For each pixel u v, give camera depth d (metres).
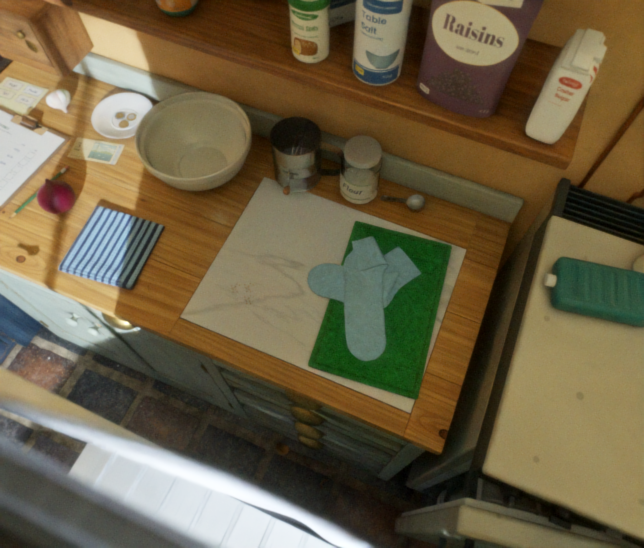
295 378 0.974
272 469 1.725
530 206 1.106
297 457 1.746
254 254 1.094
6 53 1.189
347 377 0.973
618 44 0.747
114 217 1.115
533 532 0.809
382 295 1.034
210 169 1.182
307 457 1.747
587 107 0.853
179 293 1.048
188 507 0.860
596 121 0.868
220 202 1.152
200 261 1.083
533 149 0.691
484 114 0.706
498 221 1.151
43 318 1.665
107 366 1.869
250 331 1.014
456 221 1.147
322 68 0.747
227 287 1.057
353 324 1.019
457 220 1.148
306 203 1.158
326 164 1.210
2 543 0.089
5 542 0.089
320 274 1.072
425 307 1.044
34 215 1.123
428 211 1.157
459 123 0.706
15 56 1.185
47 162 1.188
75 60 1.192
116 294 1.043
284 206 1.152
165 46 1.135
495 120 0.710
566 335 0.836
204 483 0.248
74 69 1.313
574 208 0.962
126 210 1.136
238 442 1.761
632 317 0.820
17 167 1.174
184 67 1.169
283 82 1.084
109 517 0.091
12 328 1.787
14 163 1.179
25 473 0.093
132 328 1.130
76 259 1.064
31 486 0.093
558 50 0.779
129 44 1.177
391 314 1.035
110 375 1.857
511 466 0.741
